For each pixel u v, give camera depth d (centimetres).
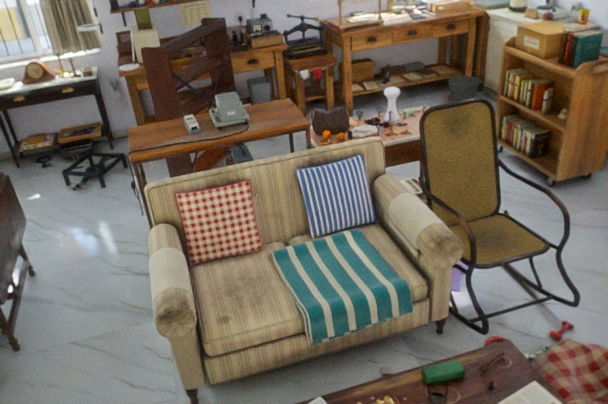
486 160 304.8
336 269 269.3
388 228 301.1
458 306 302.1
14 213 329.4
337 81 586.6
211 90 464.2
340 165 294.5
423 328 290.1
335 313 245.6
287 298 255.1
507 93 426.5
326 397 207.4
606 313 286.8
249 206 285.1
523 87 406.8
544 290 295.7
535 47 388.7
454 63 615.4
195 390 255.0
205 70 427.9
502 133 444.7
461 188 304.7
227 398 261.7
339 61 586.9
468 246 285.7
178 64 474.6
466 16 527.7
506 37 512.6
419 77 568.2
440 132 294.4
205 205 278.8
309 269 271.2
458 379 208.7
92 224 414.0
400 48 599.3
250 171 291.5
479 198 308.8
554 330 280.1
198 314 254.0
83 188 454.6
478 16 551.3
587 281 309.7
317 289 257.4
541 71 406.3
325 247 285.5
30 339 309.4
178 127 311.9
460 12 532.8
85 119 541.5
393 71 588.4
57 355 296.5
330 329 248.6
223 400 260.9
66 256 379.5
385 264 269.5
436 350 276.1
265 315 246.4
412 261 277.9
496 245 283.3
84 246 388.5
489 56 545.2
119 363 287.5
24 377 284.4
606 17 448.2
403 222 273.9
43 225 419.2
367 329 263.5
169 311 223.4
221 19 441.2
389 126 333.3
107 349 297.3
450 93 545.8
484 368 208.6
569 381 233.2
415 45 602.6
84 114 538.8
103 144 547.5
